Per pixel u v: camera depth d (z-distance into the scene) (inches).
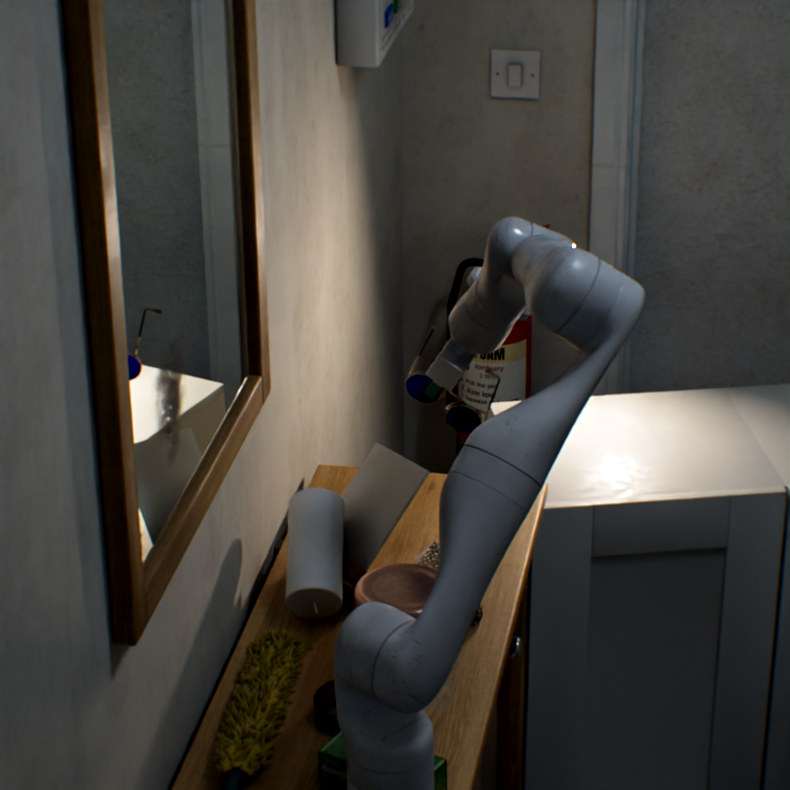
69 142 80.61
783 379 156.39
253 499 114.18
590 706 130.14
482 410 151.95
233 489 109.66
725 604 127.94
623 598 127.07
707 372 157.26
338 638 87.35
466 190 151.36
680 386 158.14
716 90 147.94
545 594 125.92
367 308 142.56
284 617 111.66
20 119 75.27
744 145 149.27
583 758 131.76
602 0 142.97
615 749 131.79
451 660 87.18
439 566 86.85
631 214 151.76
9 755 78.85
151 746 97.81
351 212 134.90
